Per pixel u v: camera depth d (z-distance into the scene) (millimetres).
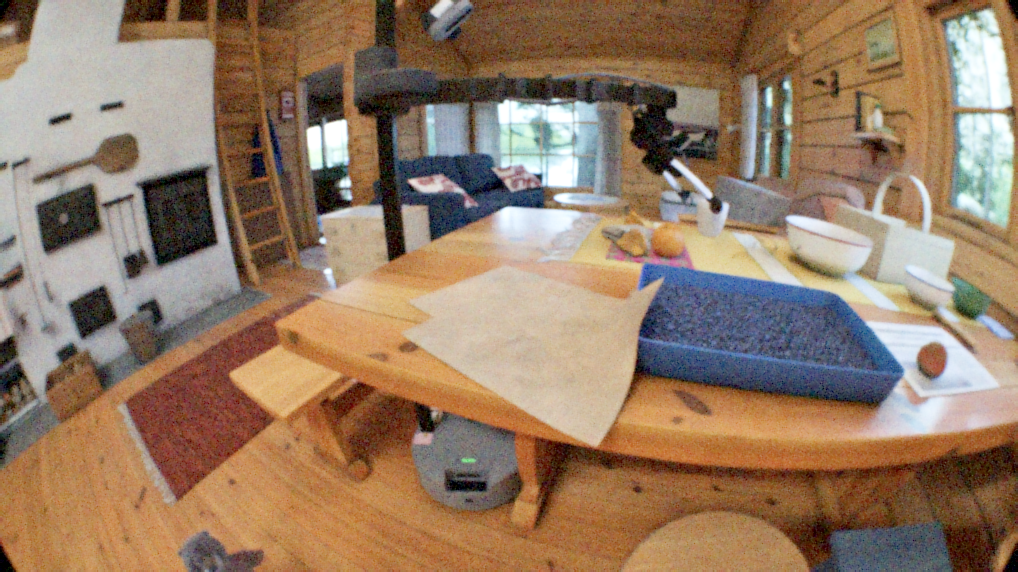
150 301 1561
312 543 684
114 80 926
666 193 3235
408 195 2367
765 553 301
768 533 330
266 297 2281
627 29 3022
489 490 819
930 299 340
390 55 510
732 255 688
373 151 2956
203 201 1903
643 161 745
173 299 1767
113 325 1273
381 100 490
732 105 3276
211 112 1797
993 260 249
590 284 547
